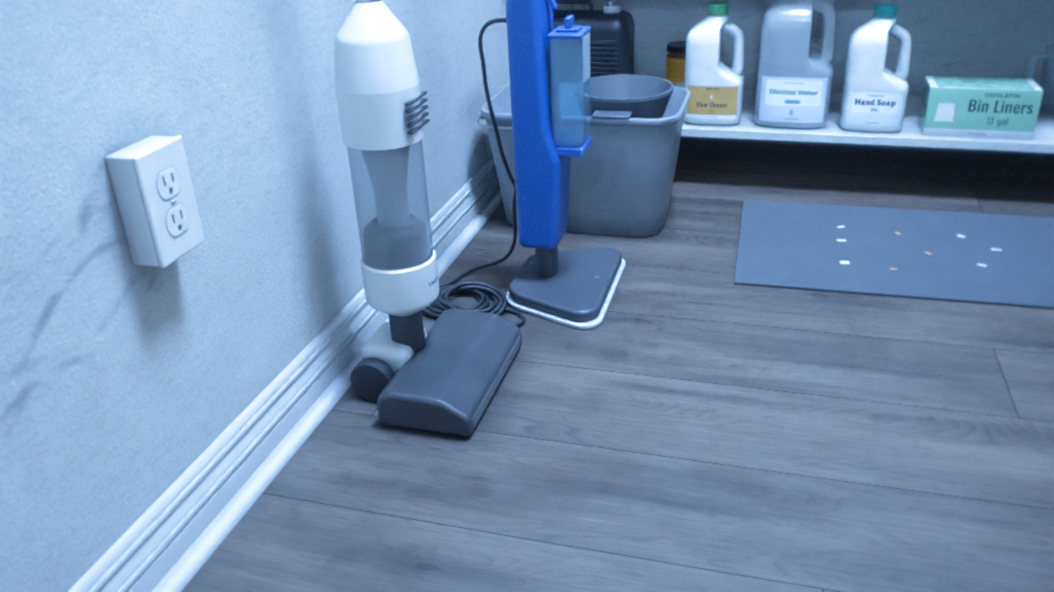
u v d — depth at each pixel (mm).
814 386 1220
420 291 1168
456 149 1692
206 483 987
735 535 965
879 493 1016
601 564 934
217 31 947
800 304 1436
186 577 932
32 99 719
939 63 2012
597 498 1029
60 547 792
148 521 899
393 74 1034
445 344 1251
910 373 1239
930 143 1747
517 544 967
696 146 2203
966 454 1072
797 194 1879
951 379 1221
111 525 855
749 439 1118
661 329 1381
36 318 743
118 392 849
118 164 801
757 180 1966
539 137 1359
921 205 1796
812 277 1511
